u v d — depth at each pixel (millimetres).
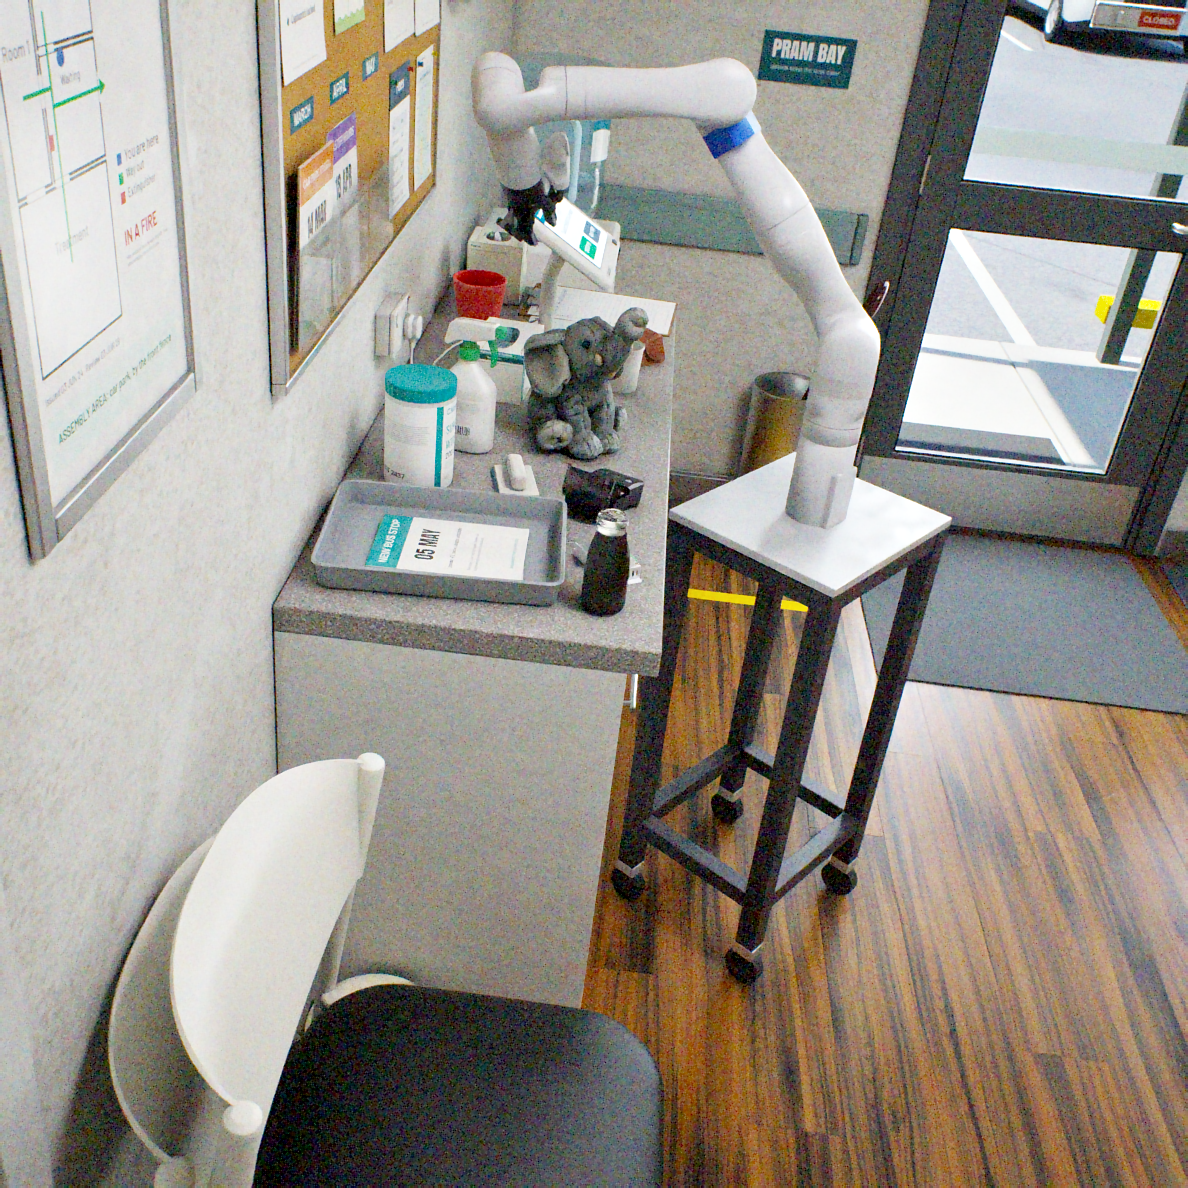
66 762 1034
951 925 2502
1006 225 3511
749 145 1848
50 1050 1081
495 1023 1497
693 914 2453
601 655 1609
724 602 3473
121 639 1118
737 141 1813
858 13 3266
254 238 1358
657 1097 1475
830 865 2525
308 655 1640
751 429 3661
